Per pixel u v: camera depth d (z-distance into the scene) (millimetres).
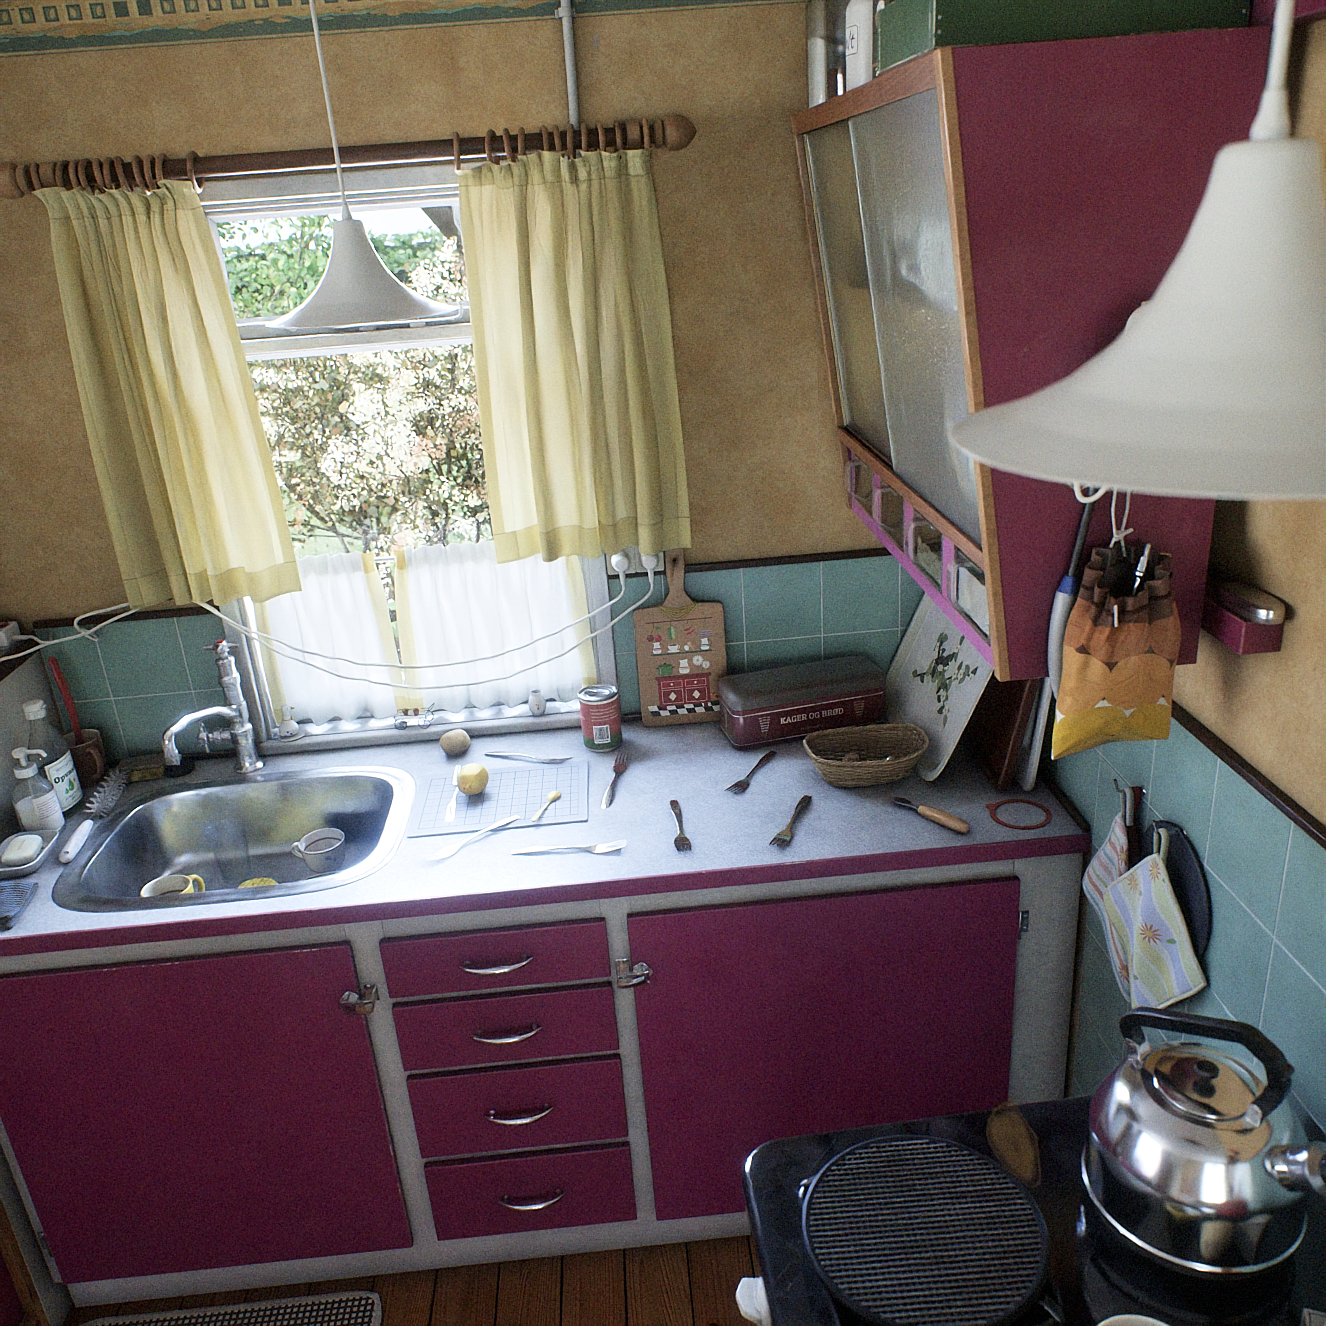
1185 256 515
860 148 1434
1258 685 1259
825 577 2170
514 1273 2038
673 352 1914
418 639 2207
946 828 1790
